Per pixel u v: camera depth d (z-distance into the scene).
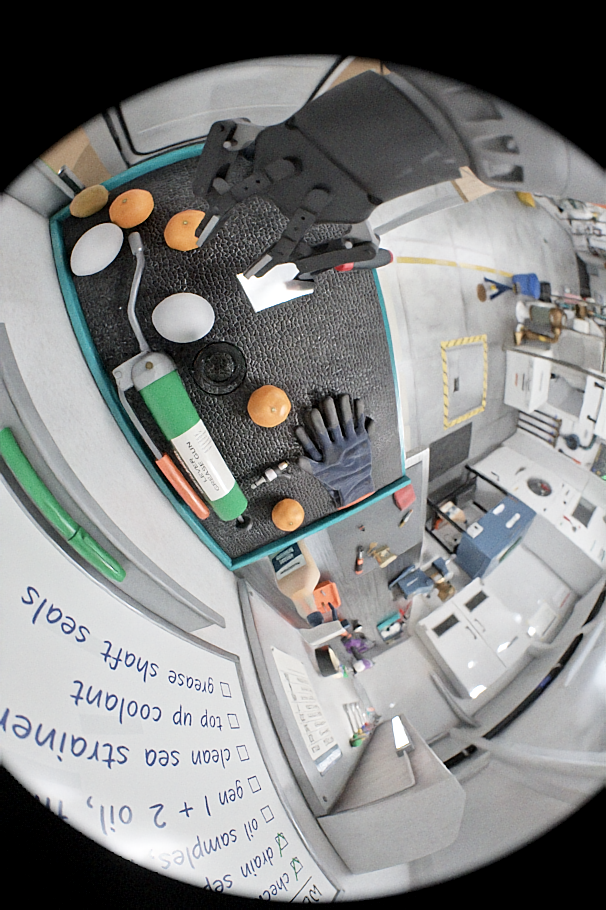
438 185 0.693
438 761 0.167
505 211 0.824
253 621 0.399
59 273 0.105
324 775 0.185
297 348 0.318
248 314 0.269
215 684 0.195
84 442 0.180
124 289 0.180
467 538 1.708
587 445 1.502
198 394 0.300
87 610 0.105
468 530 1.714
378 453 0.474
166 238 0.147
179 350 0.259
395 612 1.314
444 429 1.933
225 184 0.064
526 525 1.552
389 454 0.487
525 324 1.667
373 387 0.394
